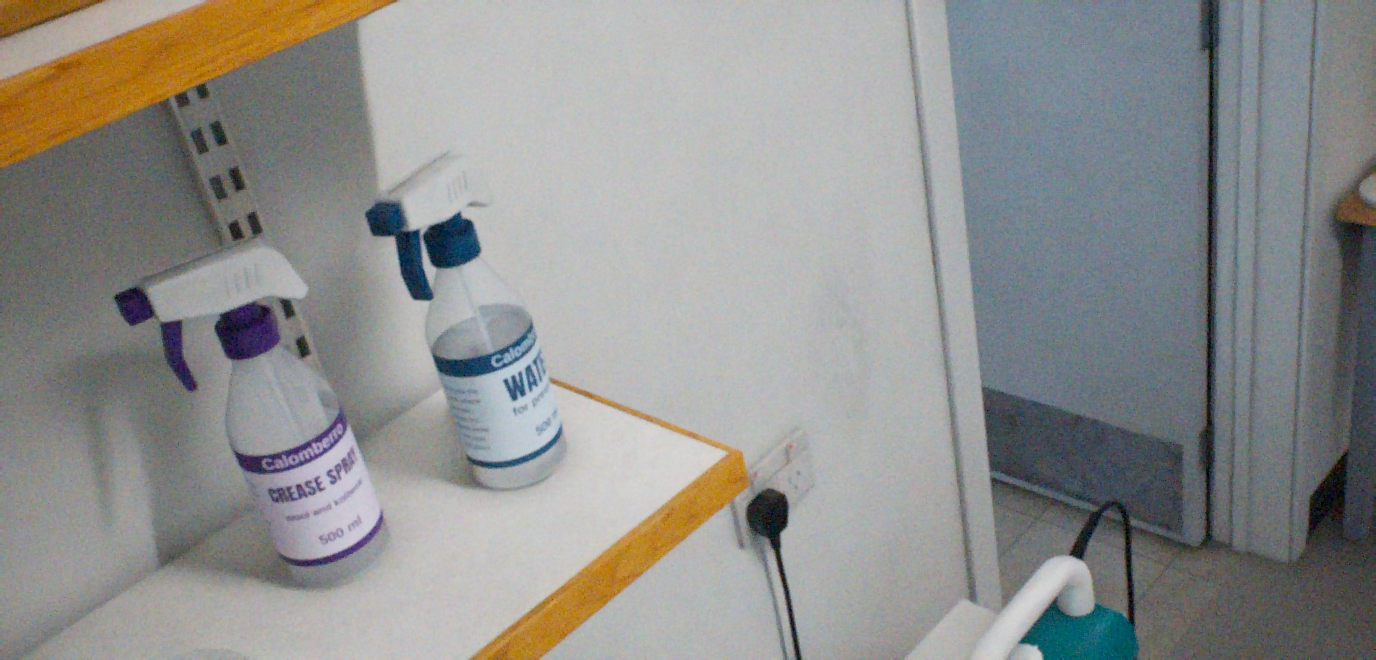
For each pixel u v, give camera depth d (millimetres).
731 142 1196
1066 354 2698
